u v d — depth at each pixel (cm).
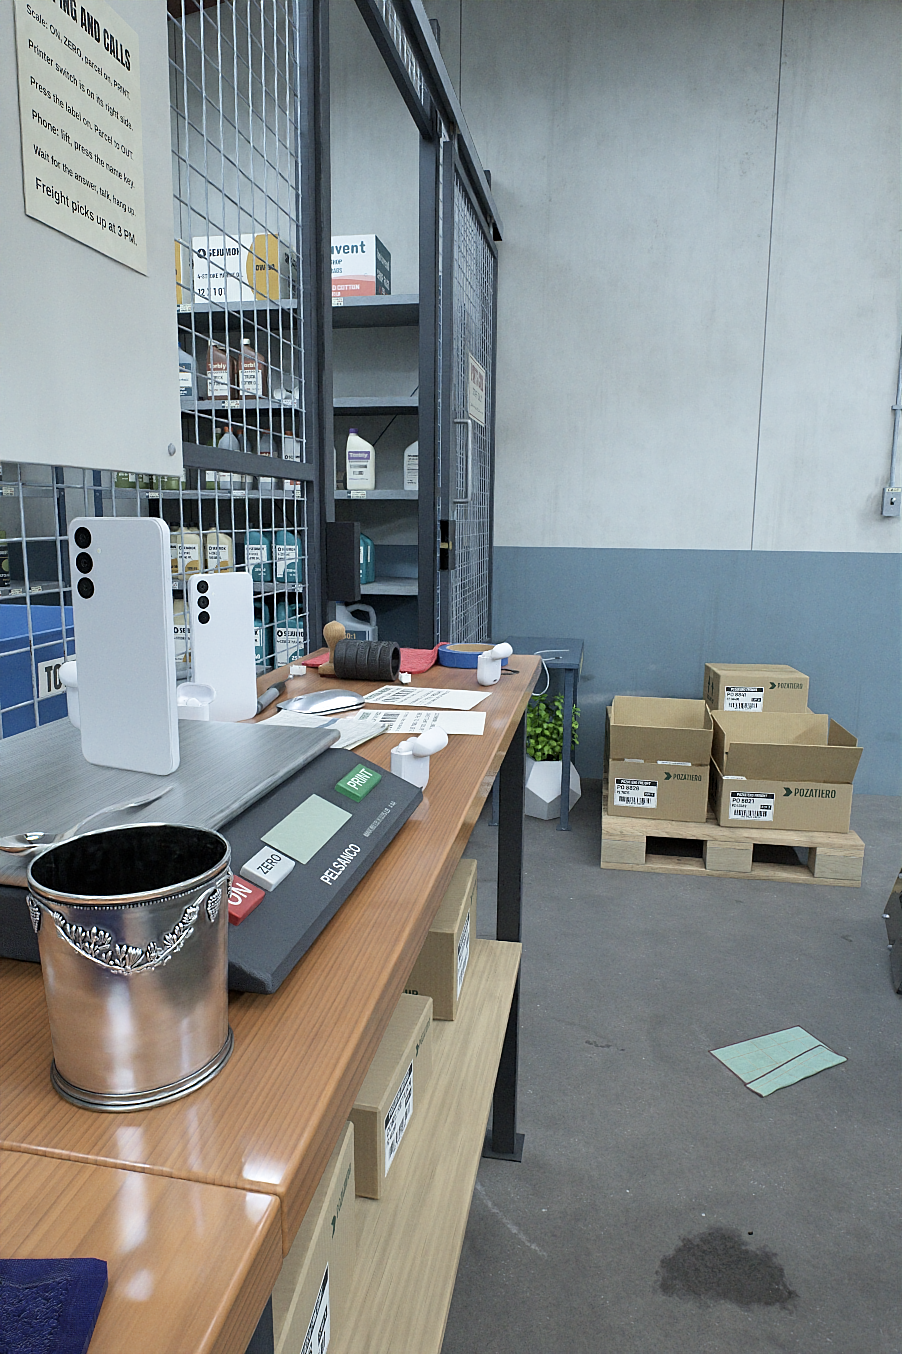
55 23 74.5
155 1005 32.3
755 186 325.0
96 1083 32.6
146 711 54.9
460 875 137.6
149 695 54.6
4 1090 33.8
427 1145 97.3
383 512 372.4
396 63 195.6
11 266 71.1
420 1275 80.3
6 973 42.5
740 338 335.1
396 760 68.2
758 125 321.3
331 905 47.0
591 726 371.3
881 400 329.7
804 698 310.9
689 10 318.8
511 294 347.8
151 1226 27.4
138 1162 30.1
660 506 351.2
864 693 348.6
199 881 32.7
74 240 79.3
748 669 323.4
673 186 330.2
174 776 55.2
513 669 128.1
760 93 319.3
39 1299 24.2
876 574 340.2
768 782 272.1
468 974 134.3
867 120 314.4
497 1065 112.6
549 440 354.8
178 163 362.8
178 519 390.0
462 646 137.5
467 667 129.0
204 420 380.0
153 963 31.8
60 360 78.1
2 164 69.4
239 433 346.0
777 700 311.6
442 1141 98.0
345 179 351.8
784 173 322.5
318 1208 68.2
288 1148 30.9
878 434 331.9
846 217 321.2
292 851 49.9
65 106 76.5
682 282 335.5
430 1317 75.9
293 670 121.3
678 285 335.9
